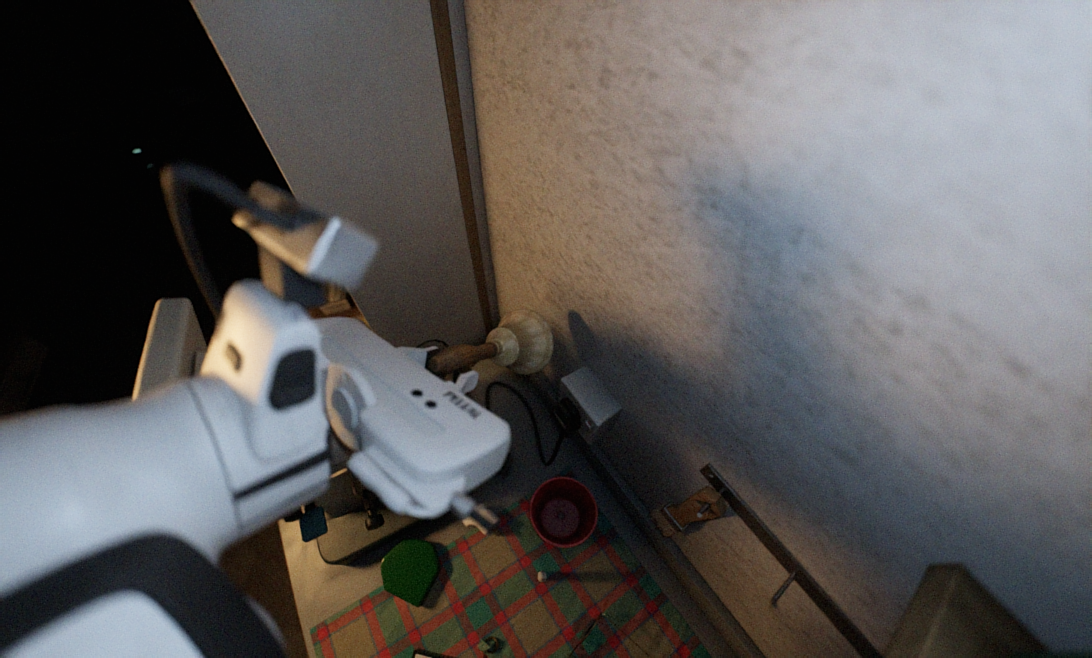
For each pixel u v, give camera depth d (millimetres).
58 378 1536
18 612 63
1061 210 84
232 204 110
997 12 78
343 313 947
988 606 134
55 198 2016
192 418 122
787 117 147
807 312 183
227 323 148
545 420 695
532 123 336
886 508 180
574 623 473
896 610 196
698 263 240
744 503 302
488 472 215
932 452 147
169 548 95
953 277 117
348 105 342
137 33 2859
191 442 117
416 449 181
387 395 220
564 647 452
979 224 104
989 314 110
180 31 3082
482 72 371
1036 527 116
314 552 511
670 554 490
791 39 129
